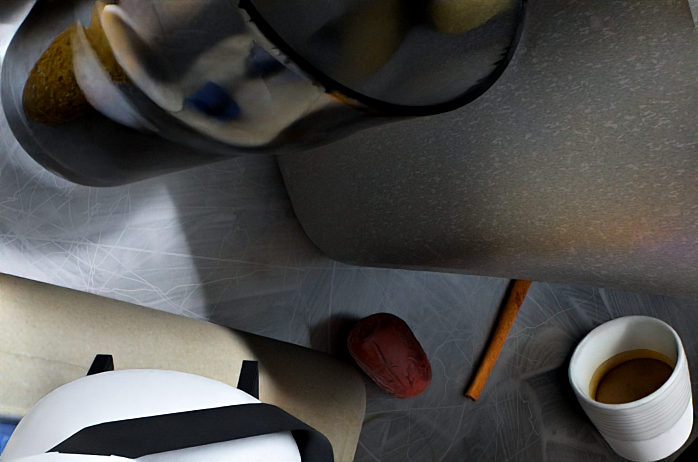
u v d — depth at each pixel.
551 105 0.182
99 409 0.174
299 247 0.319
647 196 0.173
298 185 0.291
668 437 0.407
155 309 0.281
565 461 0.439
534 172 0.198
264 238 0.309
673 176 0.164
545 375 0.418
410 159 0.235
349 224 0.278
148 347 0.268
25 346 0.242
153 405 0.175
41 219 0.258
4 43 0.239
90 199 0.267
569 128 0.181
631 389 0.423
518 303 0.390
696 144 0.155
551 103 0.182
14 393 0.244
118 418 0.171
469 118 0.207
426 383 0.340
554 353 0.420
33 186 0.255
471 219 0.227
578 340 0.431
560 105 0.180
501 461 0.407
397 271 0.350
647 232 0.178
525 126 0.192
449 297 0.370
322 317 0.330
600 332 0.424
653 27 0.148
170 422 0.161
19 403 0.246
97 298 0.265
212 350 0.284
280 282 0.316
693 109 0.151
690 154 0.157
